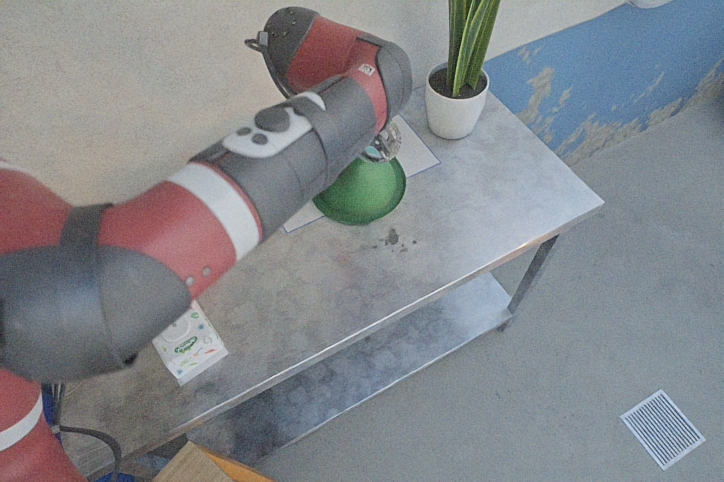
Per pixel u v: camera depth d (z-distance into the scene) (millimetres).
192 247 333
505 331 1795
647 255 1966
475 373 1727
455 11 916
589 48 1553
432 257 995
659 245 1990
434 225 1038
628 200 2117
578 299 1870
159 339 846
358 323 922
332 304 944
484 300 1661
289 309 941
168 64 897
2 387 454
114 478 570
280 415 1474
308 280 975
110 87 876
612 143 2262
